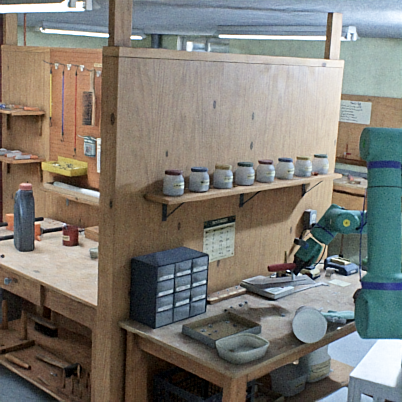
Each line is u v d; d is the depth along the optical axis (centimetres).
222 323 286.2
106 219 277.1
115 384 289.5
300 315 268.1
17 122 462.2
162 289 279.9
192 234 308.1
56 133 428.4
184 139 294.2
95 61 394.3
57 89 422.7
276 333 279.5
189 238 307.1
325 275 358.9
